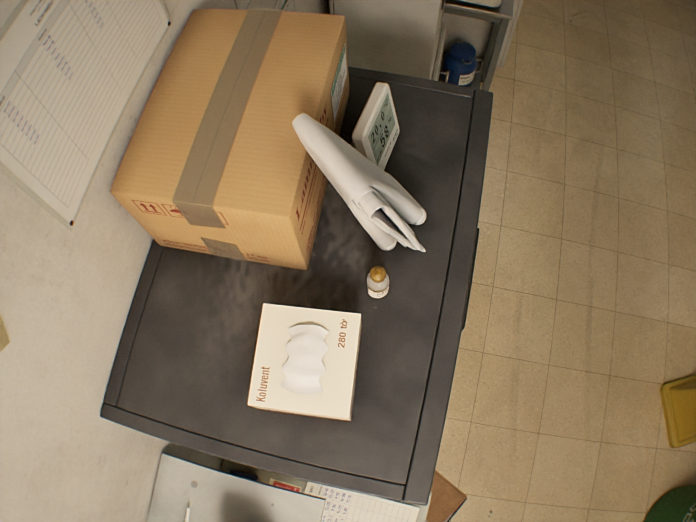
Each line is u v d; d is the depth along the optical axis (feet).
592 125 8.219
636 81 8.576
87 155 1.656
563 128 8.198
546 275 7.346
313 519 2.666
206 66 1.967
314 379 1.850
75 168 1.602
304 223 1.994
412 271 2.233
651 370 6.804
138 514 2.578
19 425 1.490
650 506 6.130
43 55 1.270
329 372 1.877
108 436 2.174
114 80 1.696
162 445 2.846
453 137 2.454
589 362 6.895
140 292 2.234
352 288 2.215
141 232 2.223
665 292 7.192
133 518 2.513
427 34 4.337
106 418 2.045
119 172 1.808
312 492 4.004
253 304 2.202
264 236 1.935
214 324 2.177
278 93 1.901
